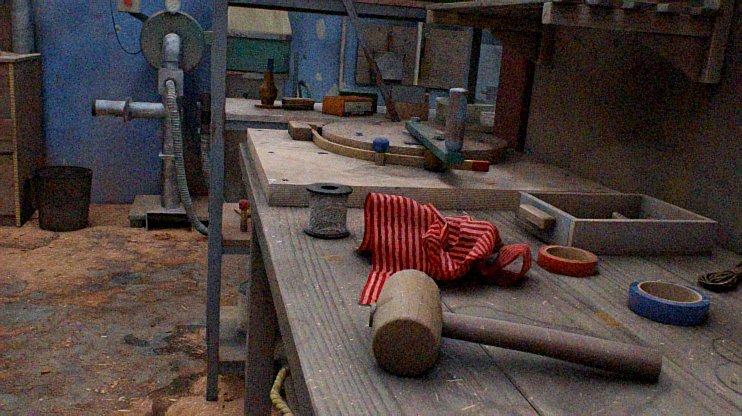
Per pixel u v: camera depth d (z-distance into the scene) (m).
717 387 0.647
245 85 4.248
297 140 1.653
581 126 1.619
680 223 1.059
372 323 0.654
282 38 3.782
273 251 0.943
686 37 1.164
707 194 1.211
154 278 3.073
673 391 0.633
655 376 0.638
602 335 0.746
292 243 0.985
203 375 2.259
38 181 3.550
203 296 2.913
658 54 1.163
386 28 4.331
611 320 0.791
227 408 2.045
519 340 0.643
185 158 4.276
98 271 3.105
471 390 0.606
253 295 1.794
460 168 1.433
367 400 0.576
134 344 2.437
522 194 1.174
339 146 1.497
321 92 4.362
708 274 0.941
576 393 0.615
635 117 1.417
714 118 1.198
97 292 2.869
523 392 0.611
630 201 1.237
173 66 3.637
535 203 1.130
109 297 2.827
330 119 1.960
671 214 1.163
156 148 4.223
